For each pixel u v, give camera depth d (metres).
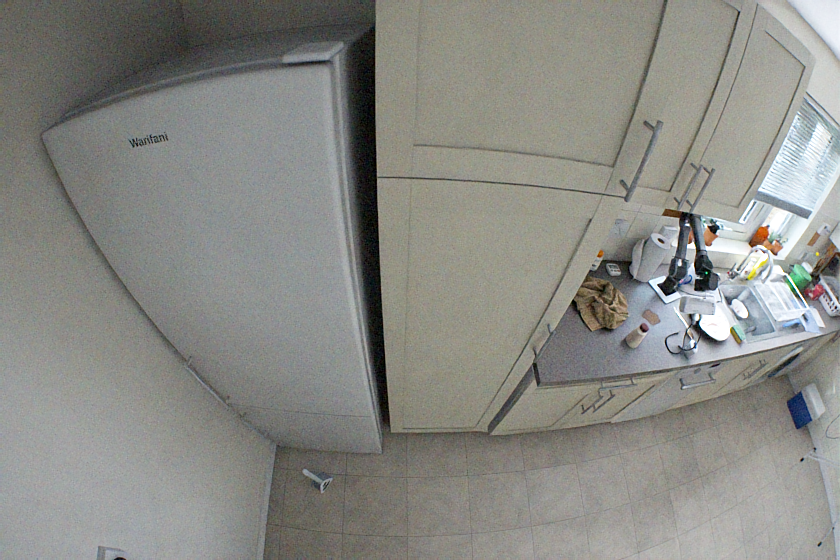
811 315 1.289
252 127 0.379
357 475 1.573
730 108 0.588
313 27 0.698
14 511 0.180
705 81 0.559
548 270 0.747
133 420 0.623
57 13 0.242
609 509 1.419
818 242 1.339
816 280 1.579
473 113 0.480
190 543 0.717
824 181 0.998
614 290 1.307
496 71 0.428
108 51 0.433
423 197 0.590
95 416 0.489
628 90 0.428
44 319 0.377
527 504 1.482
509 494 1.526
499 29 0.379
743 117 0.603
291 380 0.928
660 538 1.237
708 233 1.390
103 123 0.328
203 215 0.479
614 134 0.491
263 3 0.685
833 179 0.957
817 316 1.280
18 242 0.308
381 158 0.530
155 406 0.728
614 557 1.212
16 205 0.294
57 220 0.407
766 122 0.592
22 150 0.284
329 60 0.377
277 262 0.565
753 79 0.510
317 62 0.344
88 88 0.414
